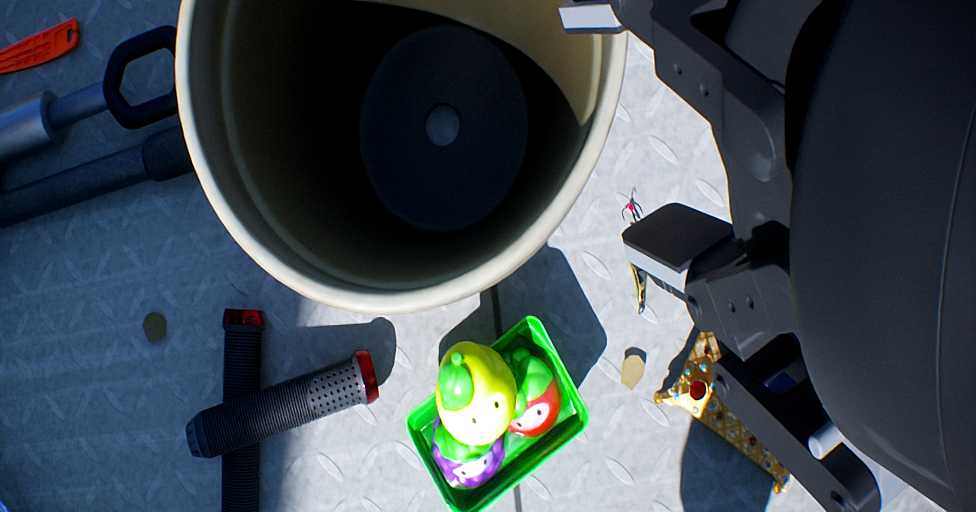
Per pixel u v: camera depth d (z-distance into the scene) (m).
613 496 0.566
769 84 0.135
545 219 0.373
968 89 0.077
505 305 0.586
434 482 0.533
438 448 0.534
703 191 0.573
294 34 0.506
